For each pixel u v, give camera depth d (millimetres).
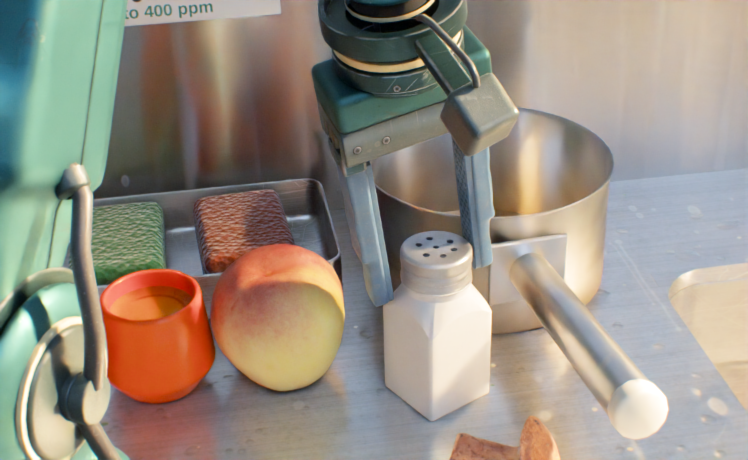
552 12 851
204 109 841
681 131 915
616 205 893
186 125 844
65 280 358
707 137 922
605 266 817
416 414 682
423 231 726
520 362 723
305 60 836
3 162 319
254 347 667
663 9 864
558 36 860
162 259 773
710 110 911
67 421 349
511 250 713
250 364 675
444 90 523
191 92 833
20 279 337
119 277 757
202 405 693
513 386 703
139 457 654
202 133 849
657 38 875
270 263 688
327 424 676
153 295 707
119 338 667
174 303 700
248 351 670
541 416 678
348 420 678
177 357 673
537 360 724
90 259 337
